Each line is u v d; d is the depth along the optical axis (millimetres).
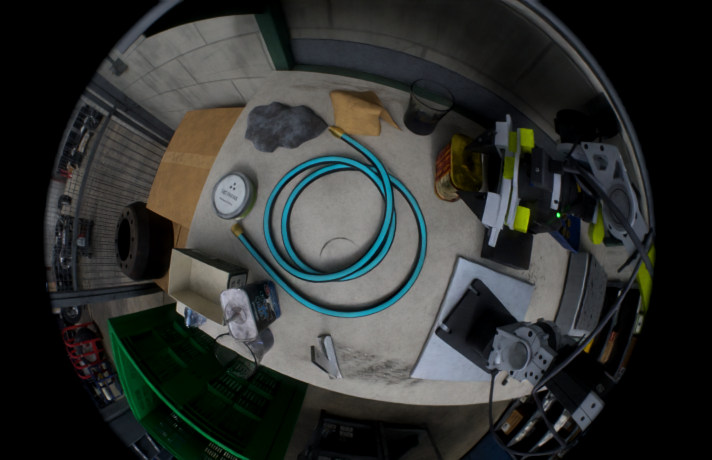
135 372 490
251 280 343
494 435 113
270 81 371
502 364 203
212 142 556
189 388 476
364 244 346
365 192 351
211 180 356
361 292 341
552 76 124
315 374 332
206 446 617
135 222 568
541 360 129
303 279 318
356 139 357
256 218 350
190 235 350
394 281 342
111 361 1138
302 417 1167
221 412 502
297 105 364
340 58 339
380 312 339
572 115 84
